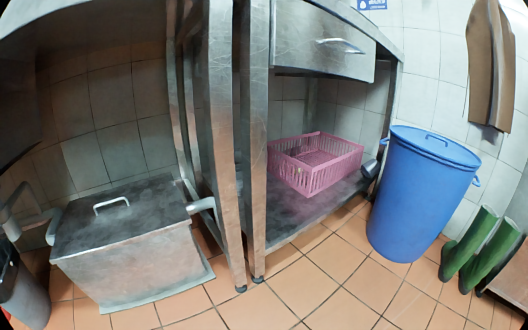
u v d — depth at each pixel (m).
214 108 0.263
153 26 0.391
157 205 0.472
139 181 0.582
